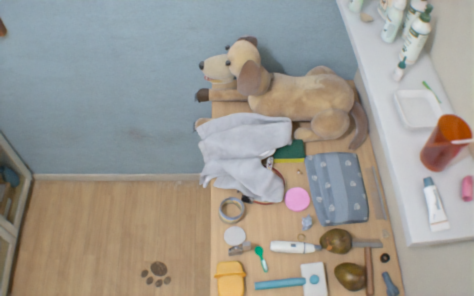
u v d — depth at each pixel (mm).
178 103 1568
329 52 1347
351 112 1292
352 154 1226
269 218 1122
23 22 1183
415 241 603
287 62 1388
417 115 751
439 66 824
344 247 993
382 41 889
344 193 1135
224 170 1198
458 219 623
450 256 773
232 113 1345
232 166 1172
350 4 945
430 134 730
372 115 1276
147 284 1754
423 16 743
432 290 840
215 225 1110
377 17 944
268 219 1120
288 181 1192
